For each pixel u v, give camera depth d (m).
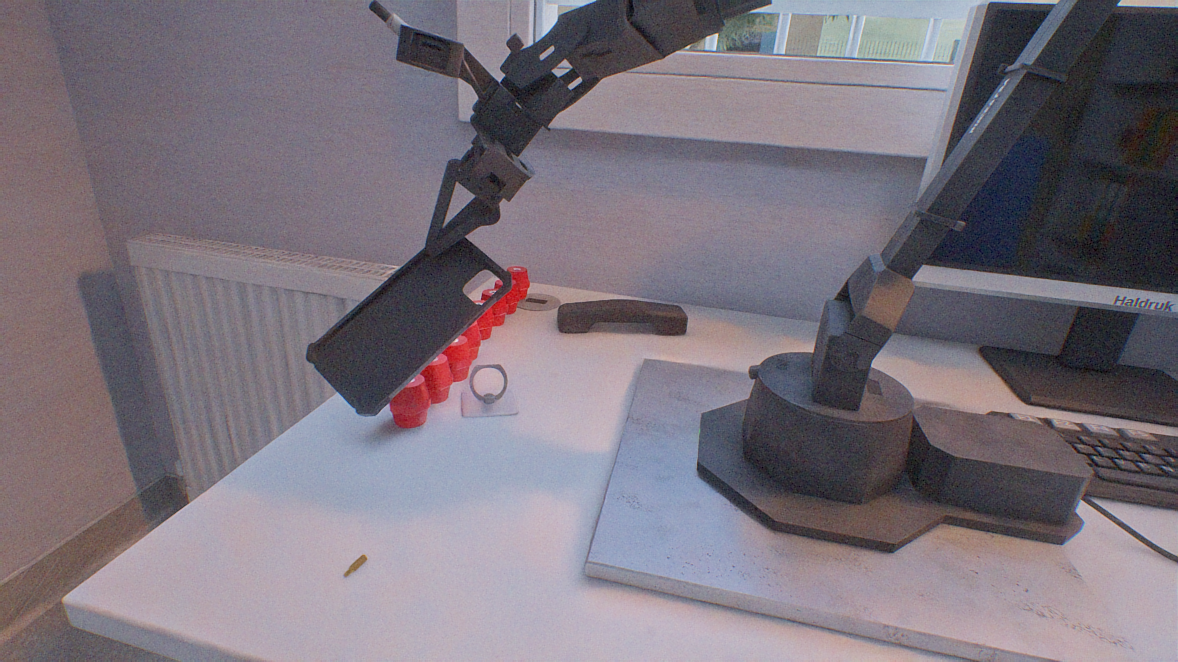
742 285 0.932
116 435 1.319
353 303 1.013
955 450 0.468
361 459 0.525
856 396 0.456
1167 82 0.605
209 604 0.377
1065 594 0.408
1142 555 0.469
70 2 1.050
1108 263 0.676
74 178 1.154
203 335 1.128
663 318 0.812
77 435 1.235
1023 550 0.446
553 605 0.392
